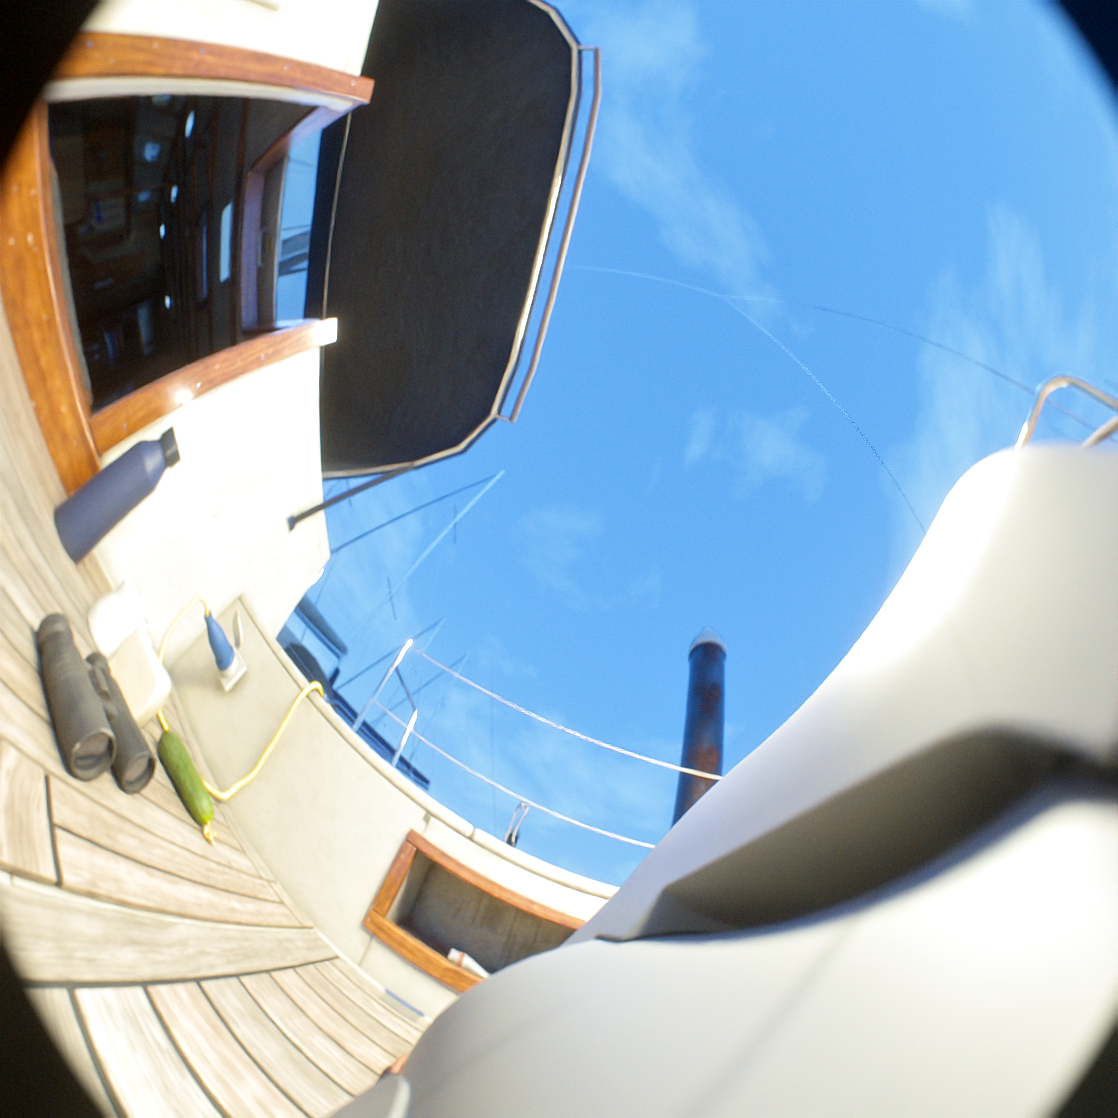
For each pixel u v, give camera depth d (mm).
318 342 597
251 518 563
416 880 439
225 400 371
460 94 477
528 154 628
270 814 292
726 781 54
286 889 221
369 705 1056
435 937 405
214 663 388
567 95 483
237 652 435
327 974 128
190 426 283
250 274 510
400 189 712
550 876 459
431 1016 193
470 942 425
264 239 496
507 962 413
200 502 363
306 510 777
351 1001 117
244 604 546
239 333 635
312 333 561
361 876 324
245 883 132
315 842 317
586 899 436
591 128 542
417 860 429
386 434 1130
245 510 534
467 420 1108
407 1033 125
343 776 439
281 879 226
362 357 1104
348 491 893
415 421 1128
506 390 1051
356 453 1081
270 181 359
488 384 1057
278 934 116
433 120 540
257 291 586
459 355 1027
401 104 476
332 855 320
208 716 306
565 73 426
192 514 342
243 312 563
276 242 508
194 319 671
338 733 499
